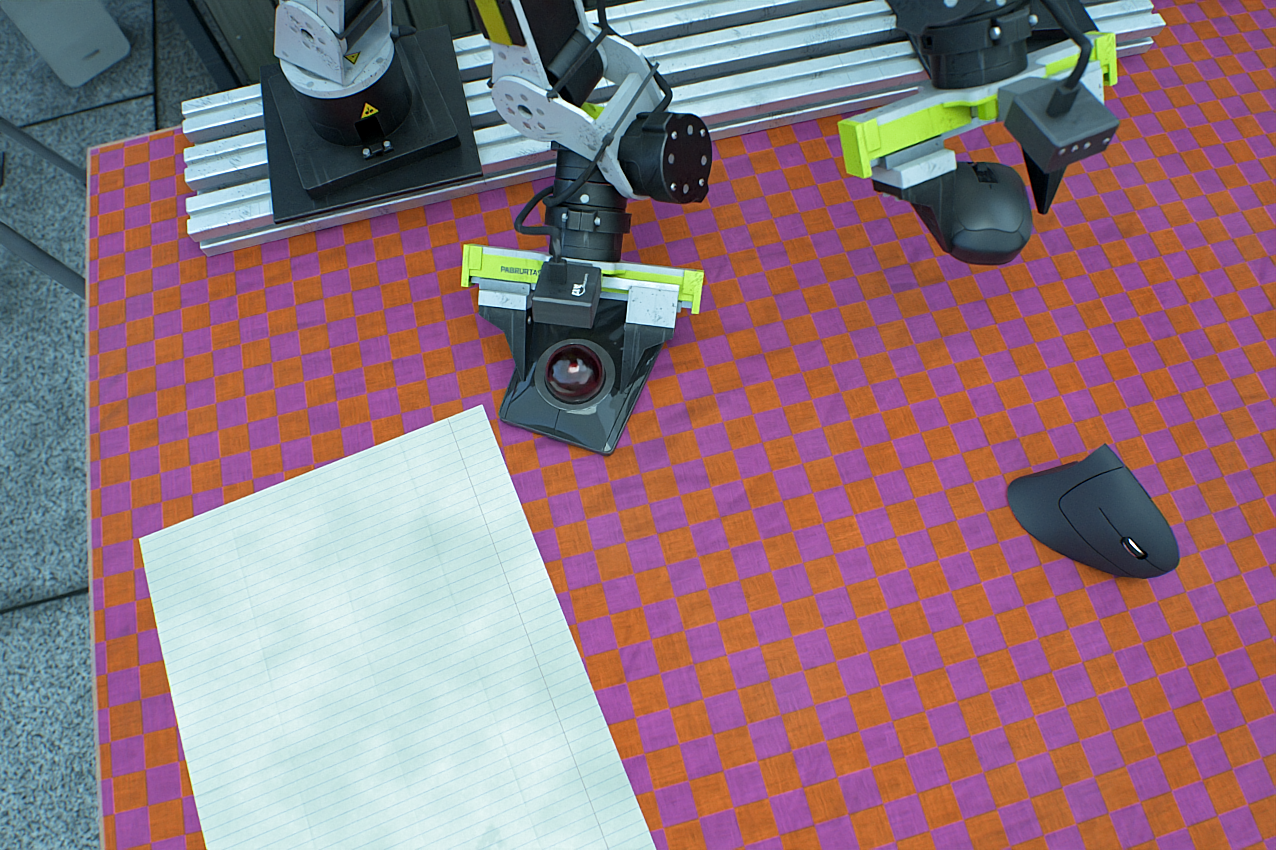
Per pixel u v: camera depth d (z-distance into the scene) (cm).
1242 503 66.6
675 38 83.7
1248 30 86.0
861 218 77.3
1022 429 69.3
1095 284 74.4
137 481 68.7
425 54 79.5
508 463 68.8
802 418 70.0
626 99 58.1
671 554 65.8
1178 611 63.5
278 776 60.0
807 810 58.8
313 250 76.9
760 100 77.5
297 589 65.1
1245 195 77.9
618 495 67.7
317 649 63.4
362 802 59.3
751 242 76.4
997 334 72.6
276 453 69.4
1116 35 80.9
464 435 69.8
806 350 72.3
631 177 59.2
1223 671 61.7
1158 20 81.1
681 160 58.2
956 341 72.4
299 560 66.0
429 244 76.9
